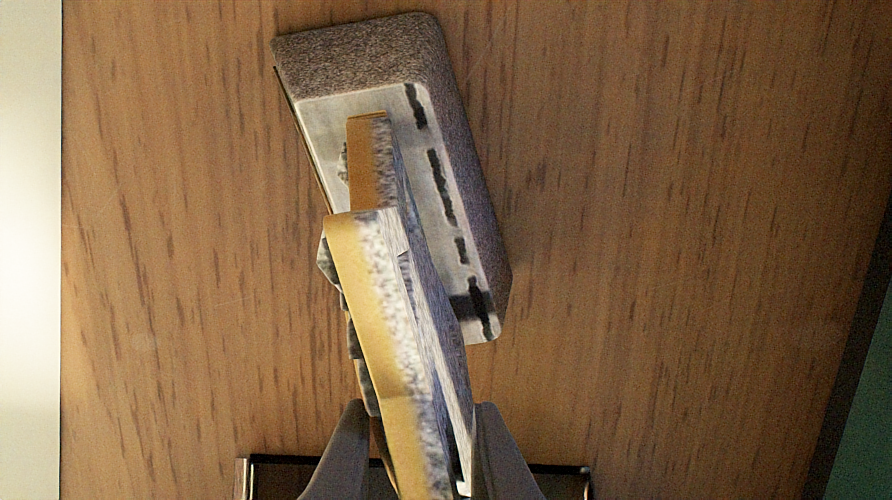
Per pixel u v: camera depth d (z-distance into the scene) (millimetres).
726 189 322
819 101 306
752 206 325
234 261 336
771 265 337
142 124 310
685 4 291
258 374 360
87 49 298
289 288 341
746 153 315
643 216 327
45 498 390
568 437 376
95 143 314
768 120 310
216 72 301
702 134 312
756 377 361
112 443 377
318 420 371
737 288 341
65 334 351
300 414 370
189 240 332
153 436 375
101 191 322
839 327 350
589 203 324
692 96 305
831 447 349
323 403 367
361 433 232
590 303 345
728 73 302
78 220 328
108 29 295
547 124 310
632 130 311
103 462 382
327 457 225
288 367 359
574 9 292
